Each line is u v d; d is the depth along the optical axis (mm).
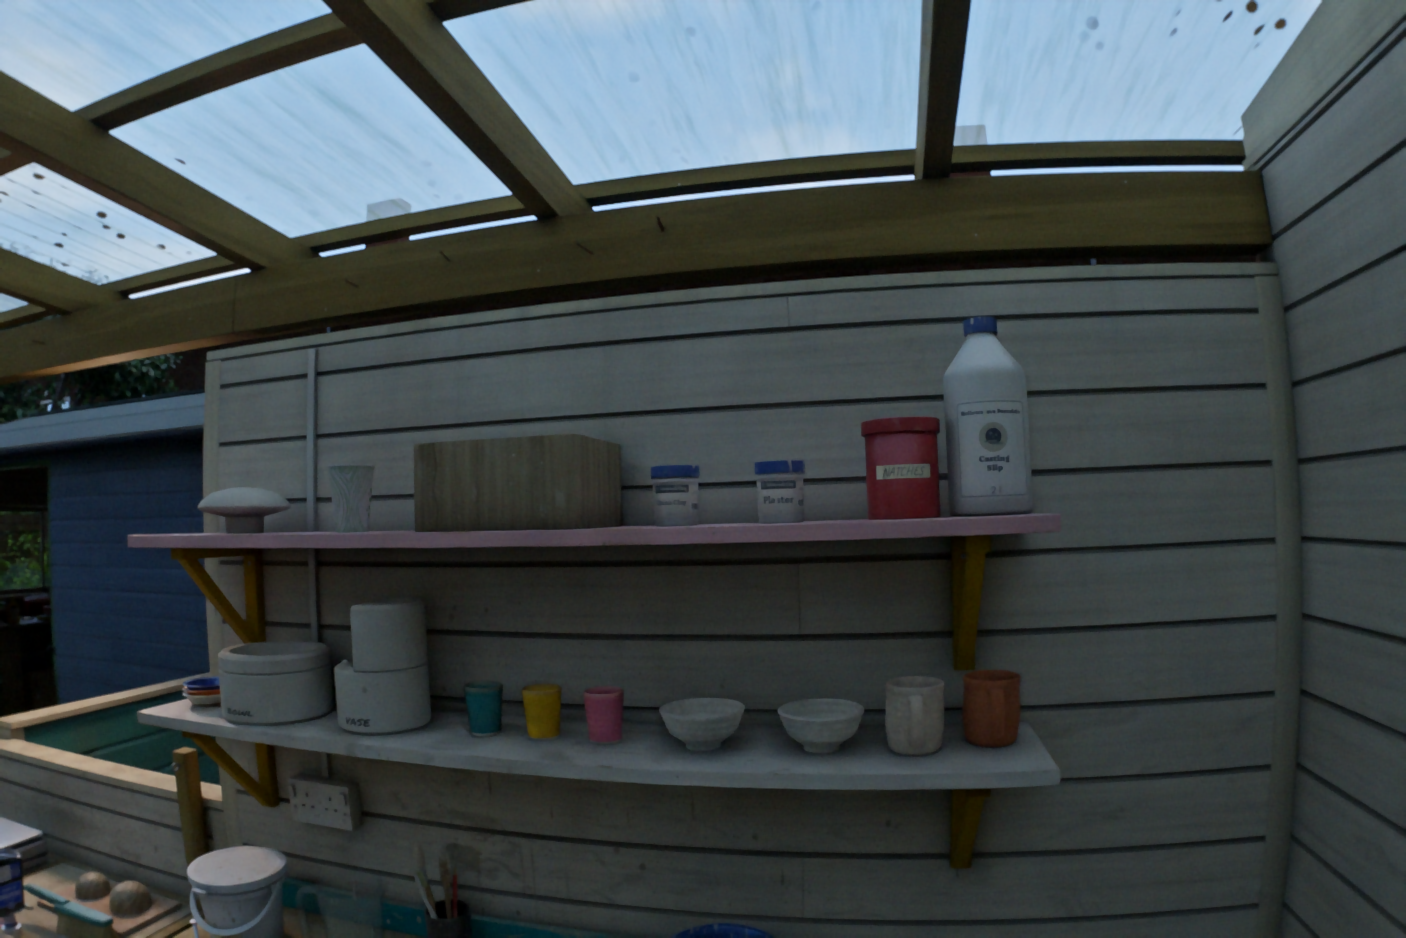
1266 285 1089
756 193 1277
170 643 3347
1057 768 922
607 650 1300
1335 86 849
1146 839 1099
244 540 1190
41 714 1853
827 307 1243
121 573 3429
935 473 1060
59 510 3559
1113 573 1132
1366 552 884
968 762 982
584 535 1062
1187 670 1099
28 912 1297
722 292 1281
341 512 1231
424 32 906
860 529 985
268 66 1004
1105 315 1152
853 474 1225
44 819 1616
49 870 1504
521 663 1332
